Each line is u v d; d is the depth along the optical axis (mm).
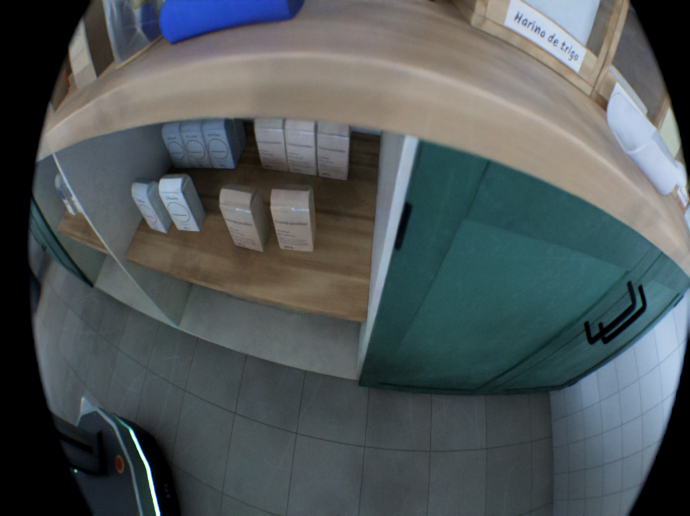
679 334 224
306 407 813
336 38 142
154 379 756
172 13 124
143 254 498
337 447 760
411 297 327
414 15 198
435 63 136
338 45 135
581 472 536
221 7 135
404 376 645
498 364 528
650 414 288
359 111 150
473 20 210
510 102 128
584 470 524
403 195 235
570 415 694
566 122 137
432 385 700
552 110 140
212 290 860
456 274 292
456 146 157
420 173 191
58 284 795
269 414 785
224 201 440
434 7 238
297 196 447
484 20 206
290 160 624
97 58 150
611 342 425
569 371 592
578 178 147
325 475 712
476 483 709
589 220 184
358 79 135
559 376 628
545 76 187
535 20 184
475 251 258
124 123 153
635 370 410
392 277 299
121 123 152
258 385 827
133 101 139
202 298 840
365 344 531
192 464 648
